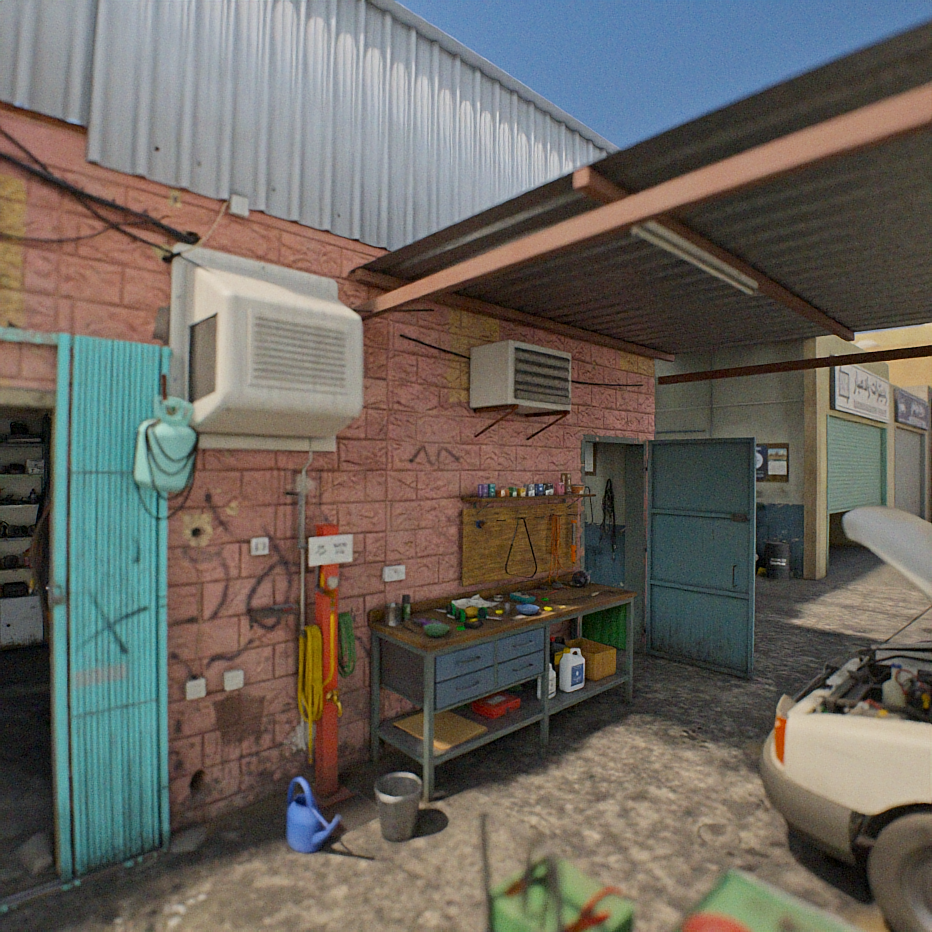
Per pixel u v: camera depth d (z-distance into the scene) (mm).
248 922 2160
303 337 2624
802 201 2274
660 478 5464
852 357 4433
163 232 2683
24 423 5637
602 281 3418
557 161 4654
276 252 3062
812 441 9212
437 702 3050
